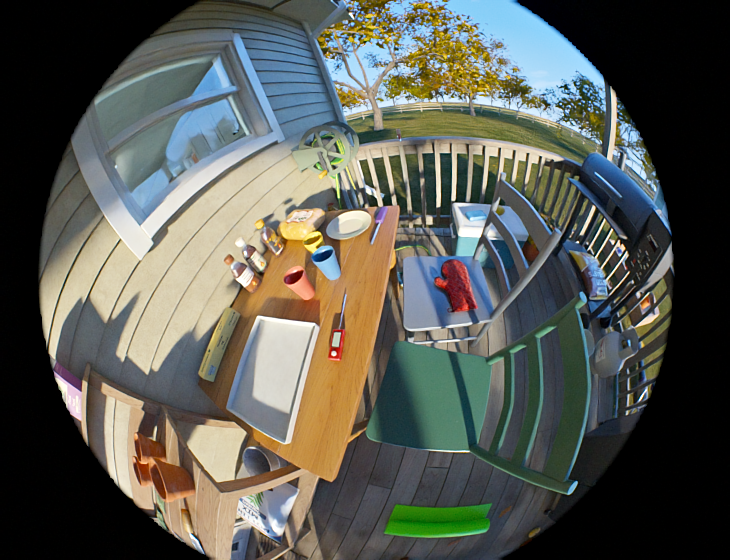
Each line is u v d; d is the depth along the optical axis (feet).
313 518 1.284
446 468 1.739
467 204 3.965
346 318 1.707
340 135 2.876
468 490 1.206
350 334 1.591
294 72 2.496
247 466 1.402
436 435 1.409
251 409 1.276
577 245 2.706
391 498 1.554
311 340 1.559
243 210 2.439
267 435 1.037
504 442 1.620
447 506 1.085
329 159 3.407
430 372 1.929
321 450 0.973
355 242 2.372
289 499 1.188
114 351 0.566
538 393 0.691
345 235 2.477
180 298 1.556
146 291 1.107
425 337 3.596
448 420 1.482
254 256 2.316
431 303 2.512
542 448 1.031
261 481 0.804
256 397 1.356
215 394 1.434
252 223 2.660
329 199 4.984
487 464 1.462
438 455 1.982
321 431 1.085
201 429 1.384
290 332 1.753
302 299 2.003
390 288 4.632
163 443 0.560
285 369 1.501
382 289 1.803
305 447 1.003
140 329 0.988
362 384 1.310
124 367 0.647
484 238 2.313
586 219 2.370
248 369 1.575
